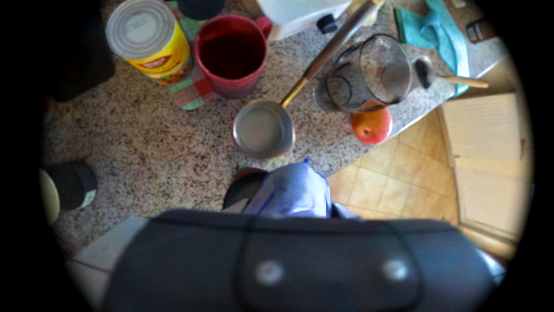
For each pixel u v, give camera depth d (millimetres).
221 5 244
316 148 332
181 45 193
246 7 258
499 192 1405
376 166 1474
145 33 157
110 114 235
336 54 322
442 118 1616
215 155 286
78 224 233
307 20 256
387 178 1524
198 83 265
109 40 147
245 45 242
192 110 269
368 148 363
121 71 232
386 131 285
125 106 240
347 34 192
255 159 304
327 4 248
